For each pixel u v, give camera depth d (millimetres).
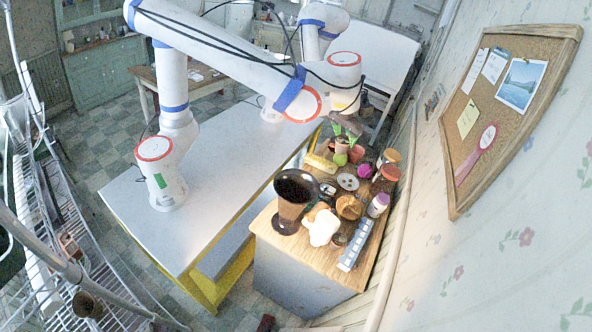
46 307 225
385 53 1993
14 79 1031
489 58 413
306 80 379
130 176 661
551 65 165
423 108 1232
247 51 340
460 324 179
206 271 978
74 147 1573
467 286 213
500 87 325
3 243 131
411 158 916
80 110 1923
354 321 501
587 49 90
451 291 240
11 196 193
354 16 3200
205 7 3291
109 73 2111
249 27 3852
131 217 550
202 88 1572
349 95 485
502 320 123
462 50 741
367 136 2860
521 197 191
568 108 133
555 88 156
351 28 2019
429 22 2875
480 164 325
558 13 139
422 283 334
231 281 1058
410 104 2080
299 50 3765
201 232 588
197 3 427
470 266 232
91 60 1782
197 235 577
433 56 1942
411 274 398
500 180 254
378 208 752
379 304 415
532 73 214
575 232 87
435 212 452
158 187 549
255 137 992
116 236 1147
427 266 354
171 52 447
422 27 2922
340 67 431
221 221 634
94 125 1893
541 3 185
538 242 132
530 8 227
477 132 384
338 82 459
